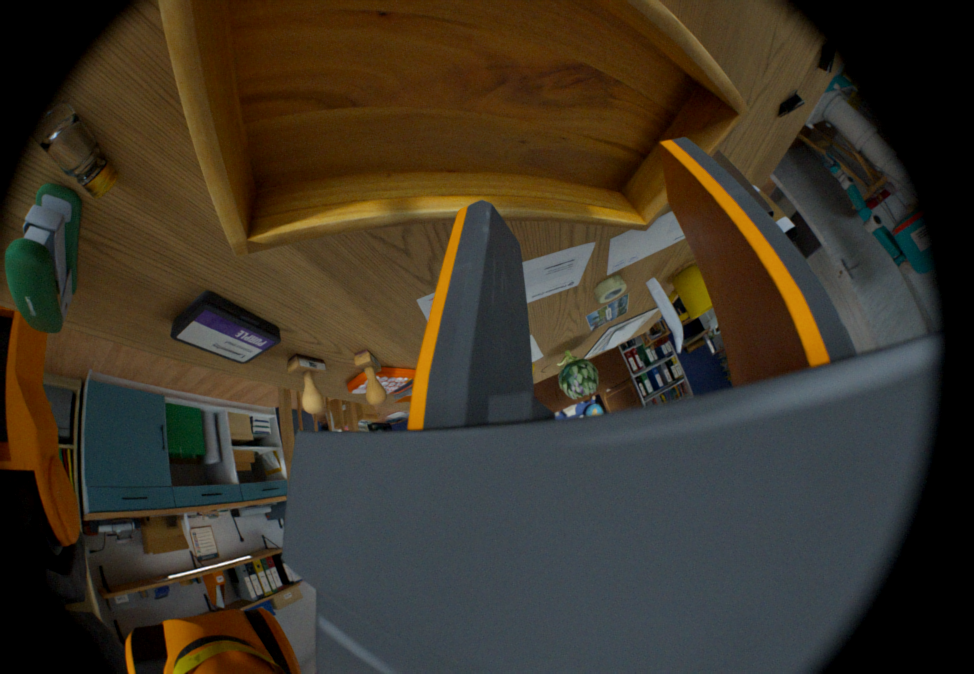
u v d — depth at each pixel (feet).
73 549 0.385
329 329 1.005
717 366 11.796
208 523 5.311
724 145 0.607
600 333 2.492
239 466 6.066
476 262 0.190
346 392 1.658
